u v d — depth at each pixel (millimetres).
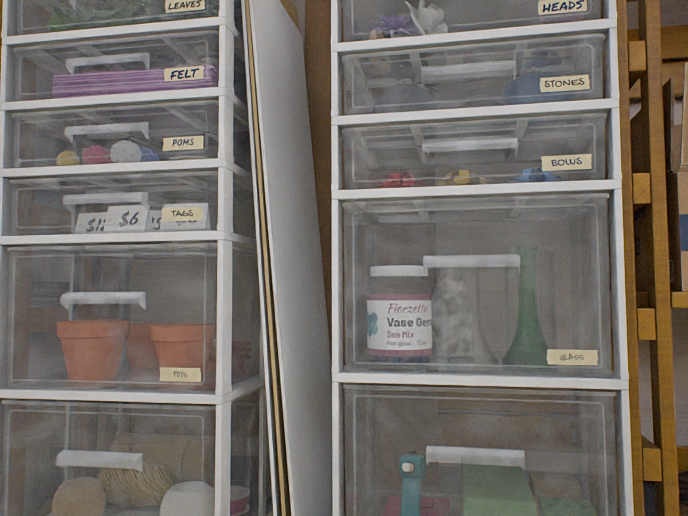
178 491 858
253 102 846
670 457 753
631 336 771
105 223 894
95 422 1214
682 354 1031
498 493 800
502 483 842
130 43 925
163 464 999
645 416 1036
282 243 874
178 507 843
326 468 983
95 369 896
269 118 877
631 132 975
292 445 819
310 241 1039
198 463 1032
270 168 855
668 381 759
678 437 1025
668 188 811
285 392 814
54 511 880
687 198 772
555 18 808
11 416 938
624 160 786
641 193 781
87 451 1188
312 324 993
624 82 792
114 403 1203
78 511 874
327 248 1136
